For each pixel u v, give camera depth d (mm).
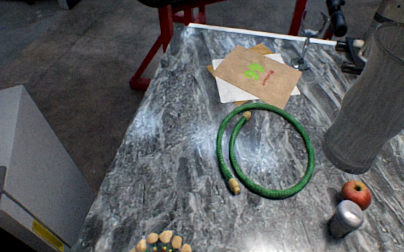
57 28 2752
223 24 2835
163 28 1644
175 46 957
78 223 1052
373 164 628
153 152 646
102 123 1880
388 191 582
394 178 604
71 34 2675
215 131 692
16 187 666
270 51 938
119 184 587
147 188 582
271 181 596
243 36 1006
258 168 618
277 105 756
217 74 843
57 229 843
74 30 2727
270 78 834
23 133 779
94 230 521
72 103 2013
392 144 669
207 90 799
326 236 517
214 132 689
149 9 3052
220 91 793
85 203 1214
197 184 589
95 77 2222
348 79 840
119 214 542
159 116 726
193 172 609
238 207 554
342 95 789
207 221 534
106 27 2773
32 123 861
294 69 868
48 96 2063
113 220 534
